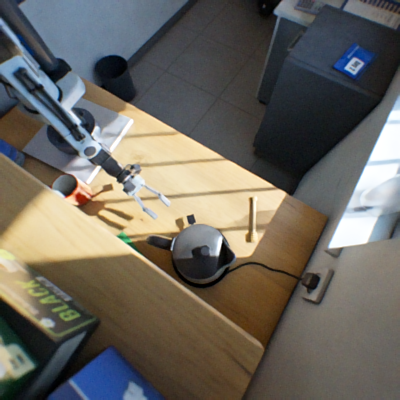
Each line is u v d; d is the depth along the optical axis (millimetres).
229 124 1903
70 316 193
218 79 2072
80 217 255
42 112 389
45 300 194
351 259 473
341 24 1066
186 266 461
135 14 1880
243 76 2079
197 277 456
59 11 1402
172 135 826
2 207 260
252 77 2073
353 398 290
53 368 170
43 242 246
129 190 536
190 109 1963
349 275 448
